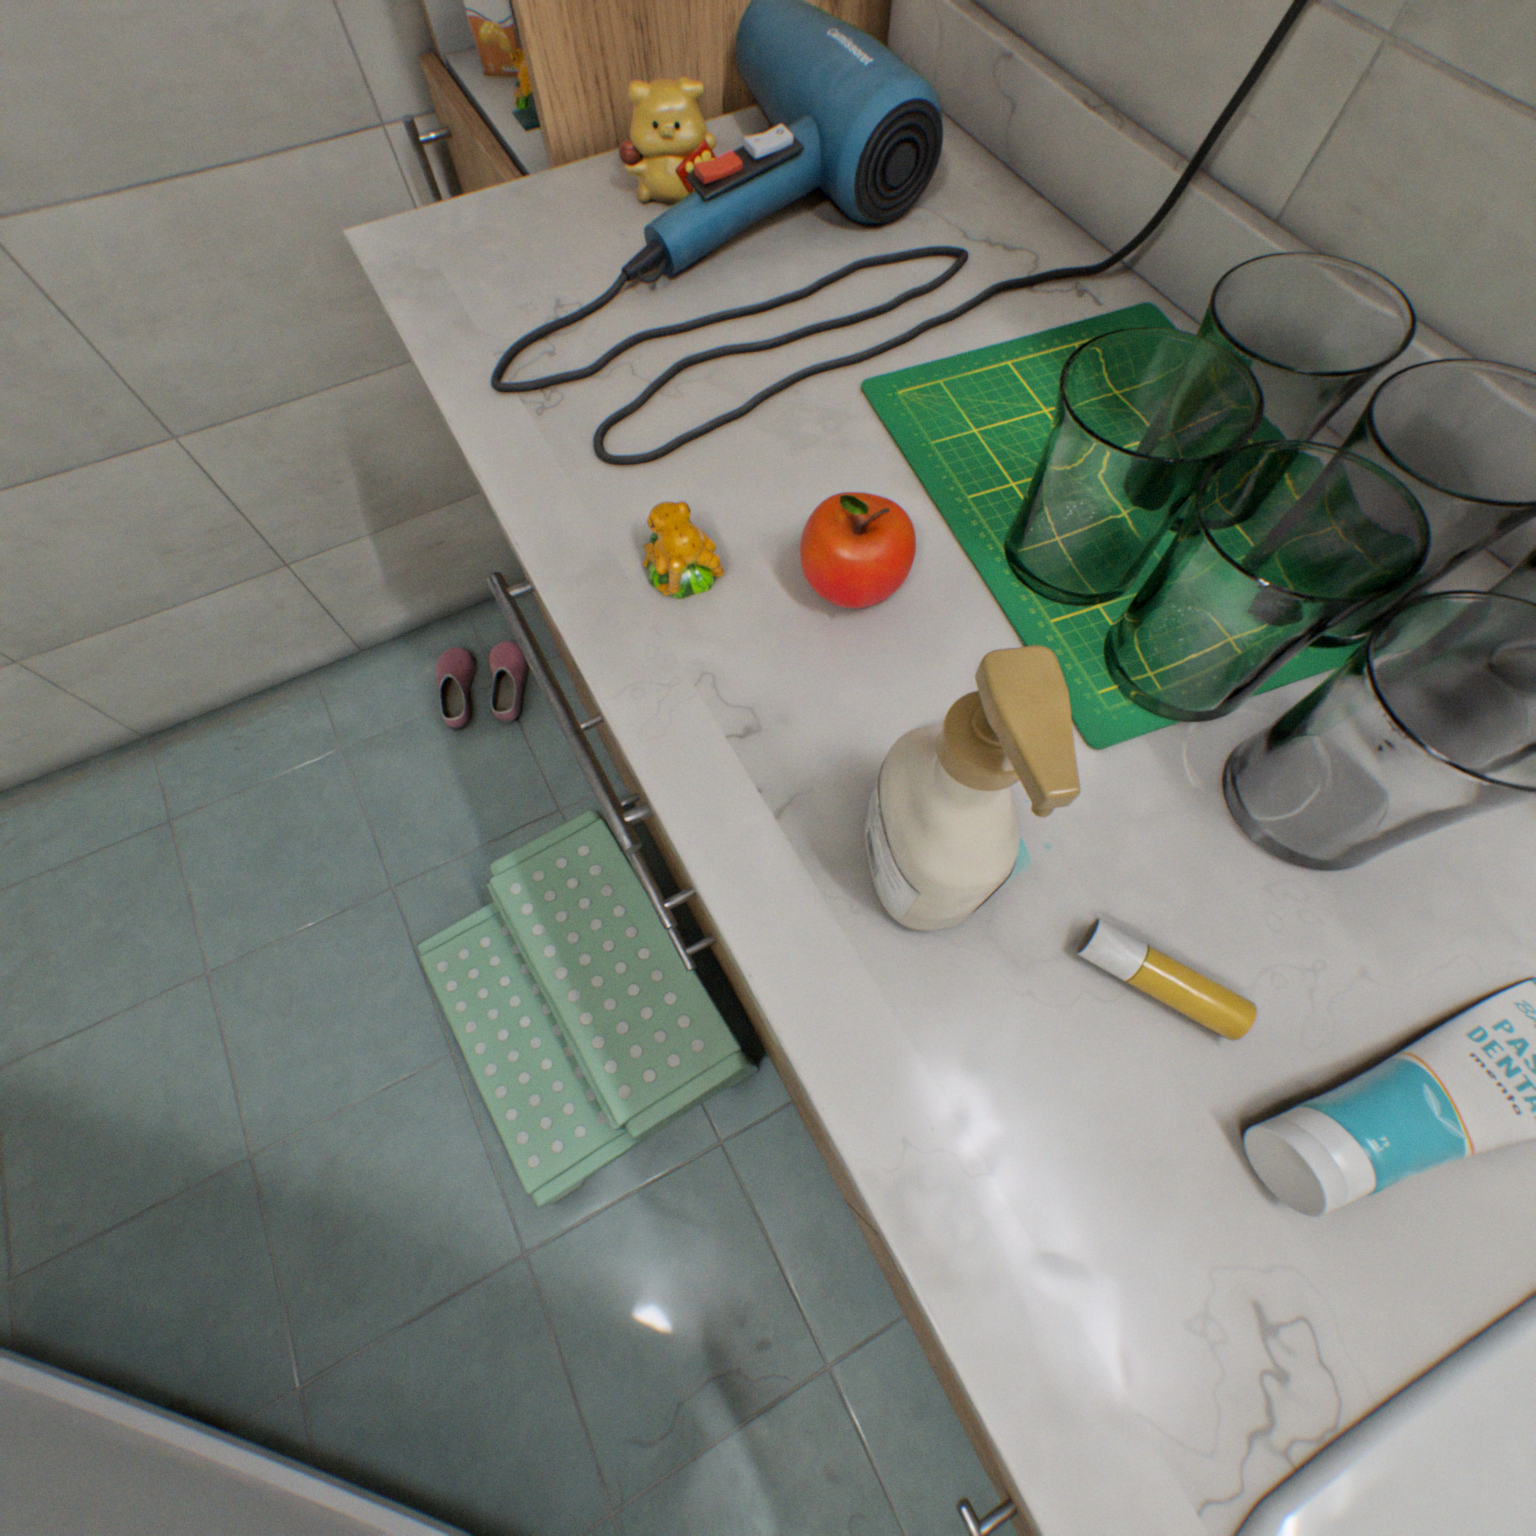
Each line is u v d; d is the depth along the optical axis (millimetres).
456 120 788
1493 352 415
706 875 369
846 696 409
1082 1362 286
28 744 1293
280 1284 1034
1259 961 347
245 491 1106
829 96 528
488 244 582
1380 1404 281
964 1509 642
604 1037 919
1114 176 535
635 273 541
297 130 824
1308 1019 336
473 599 1489
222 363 963
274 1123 1116
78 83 737
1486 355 418
